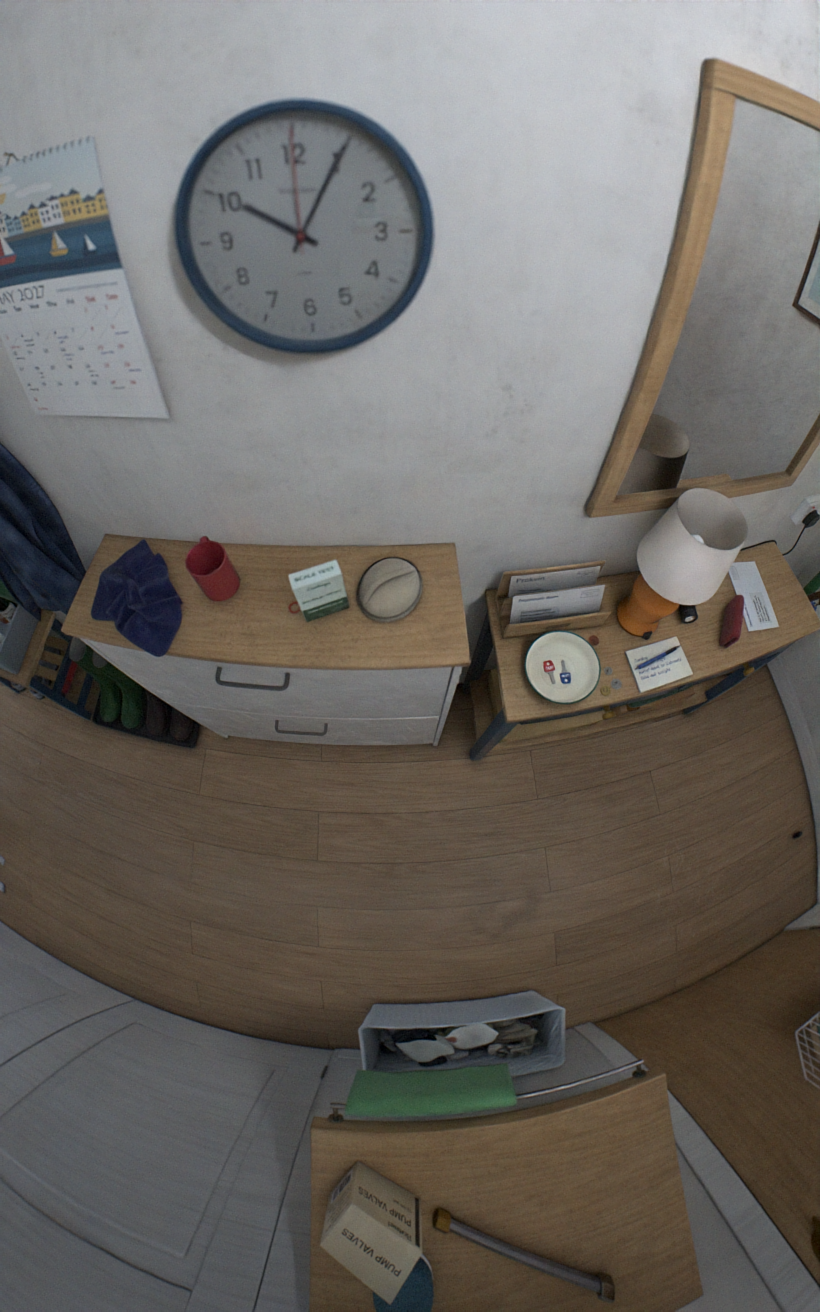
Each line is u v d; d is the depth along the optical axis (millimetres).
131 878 632
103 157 413
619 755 1133
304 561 816
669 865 704
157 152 420
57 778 889
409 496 769
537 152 445
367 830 975
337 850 907
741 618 769
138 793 958
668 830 835
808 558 1170
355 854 898
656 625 831
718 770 977
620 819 924
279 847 894
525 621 869
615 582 973
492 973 438
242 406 638
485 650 1117
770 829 650
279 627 694
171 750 1135
